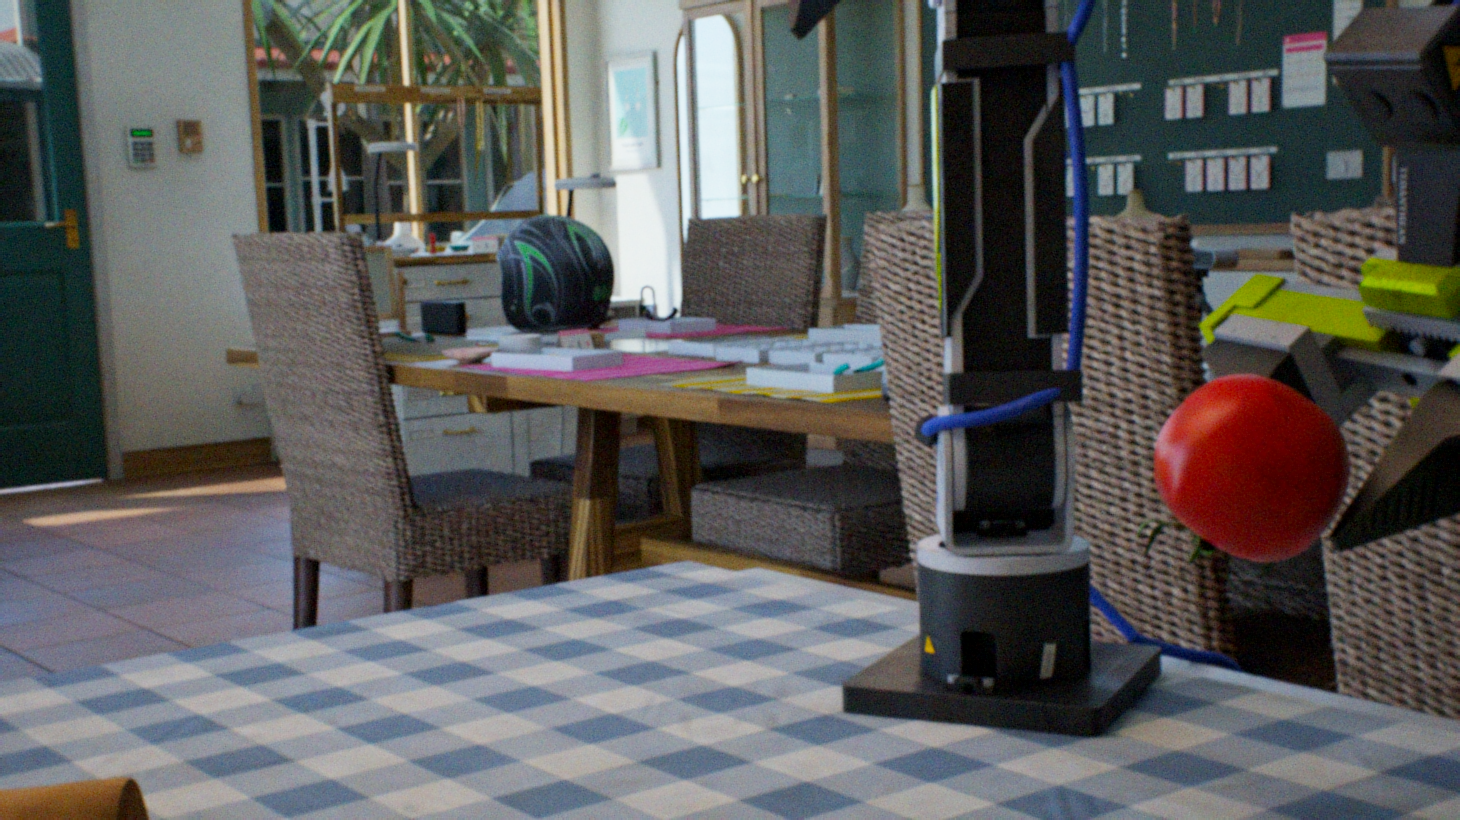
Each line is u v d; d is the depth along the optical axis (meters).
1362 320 0.665
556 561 4.316
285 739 1.015
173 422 7.846
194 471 7.897
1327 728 0.973
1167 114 6.254
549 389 3.129
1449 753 0.927
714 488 3.781
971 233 0.992
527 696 1.083
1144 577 2.075
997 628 1.007
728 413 2.743
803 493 3.664
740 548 3.711
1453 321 0.621
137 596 5.304
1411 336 0.642
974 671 1.044
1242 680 1.081
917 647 1.103
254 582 5.441
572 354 3.439
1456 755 0.923
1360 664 1.892
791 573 3.434
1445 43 0.591
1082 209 0.976
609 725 1.017
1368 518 0.589
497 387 3.263
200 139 7.799
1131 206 6.278
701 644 1.196
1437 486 0.590
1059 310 0.991
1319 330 0.674
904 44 7.274
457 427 5.975
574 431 6.253
